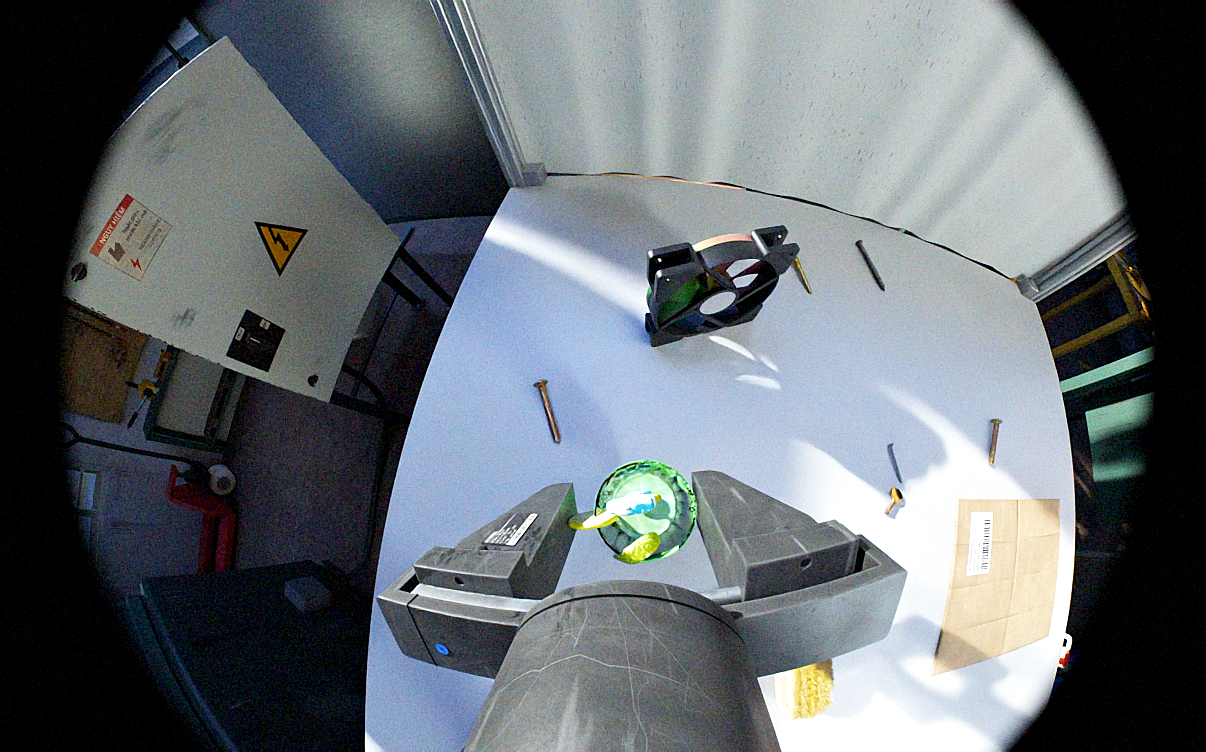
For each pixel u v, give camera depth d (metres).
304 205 0.505
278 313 0.510
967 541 0.183
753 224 0.346
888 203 0.300
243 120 0.278
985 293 0.275
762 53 0.199
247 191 0.354
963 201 0.229
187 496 0.811
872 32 0.132
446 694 0.202
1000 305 0.264
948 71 0.119
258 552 0.977
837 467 0.243
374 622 0.232
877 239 0.323
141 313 0.197
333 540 0.983
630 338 0.311
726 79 0.237
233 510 1.040
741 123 0.286
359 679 0.454
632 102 0.292
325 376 0.679
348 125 0.689
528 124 0.342
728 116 0.281
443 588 0.071
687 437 0.272
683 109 0.287
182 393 0.931
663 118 0.306
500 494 0.272
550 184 0.411
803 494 0.240
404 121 0.702
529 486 0.272
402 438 1.109
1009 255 0.249
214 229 0.309
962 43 0.088
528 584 0.079
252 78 0.248
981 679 0.114
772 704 0.173
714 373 0.289
